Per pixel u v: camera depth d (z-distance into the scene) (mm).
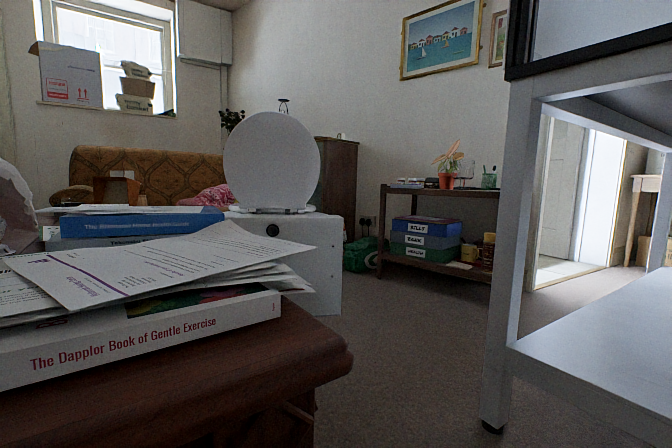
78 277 292
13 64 2853
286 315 352
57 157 3091
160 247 428
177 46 3450
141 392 220
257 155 1409
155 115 3455
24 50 2879
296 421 311
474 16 1887
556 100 711
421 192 1725
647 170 2495
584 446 734
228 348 280
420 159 2200
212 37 3535
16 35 2840
